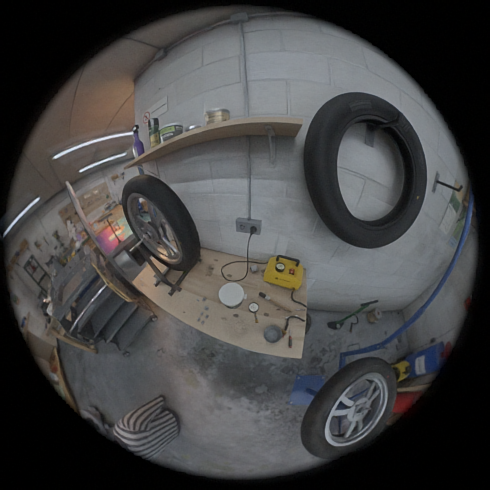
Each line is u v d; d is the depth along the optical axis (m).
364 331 0.708
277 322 0.523
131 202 0.469
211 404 0.402
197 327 0.511
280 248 0.754
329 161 0.258
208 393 0.499
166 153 0.522
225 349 0.886
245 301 0.634
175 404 0.323
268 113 0.311
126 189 0.375
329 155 0.246
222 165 0.534
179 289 0.662
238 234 0.796
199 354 0.825
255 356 0.821
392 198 0.273
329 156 0.248
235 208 0.678
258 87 0.228
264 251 0.816
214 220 0.787
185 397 0.420
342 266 0.660
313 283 0.864
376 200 0.337
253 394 0.503
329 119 0.170
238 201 0.644
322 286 0.850
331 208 0.327
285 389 0.504
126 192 0.394
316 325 0.976
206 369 0.706
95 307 0.421
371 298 0.727
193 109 0.346
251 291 0.683
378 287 0.617
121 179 2.663
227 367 0.736
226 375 0.669
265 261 0.864
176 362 0.716
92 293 0.520
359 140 0.227
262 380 0.616
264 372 0.681
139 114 0.346
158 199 0.357
